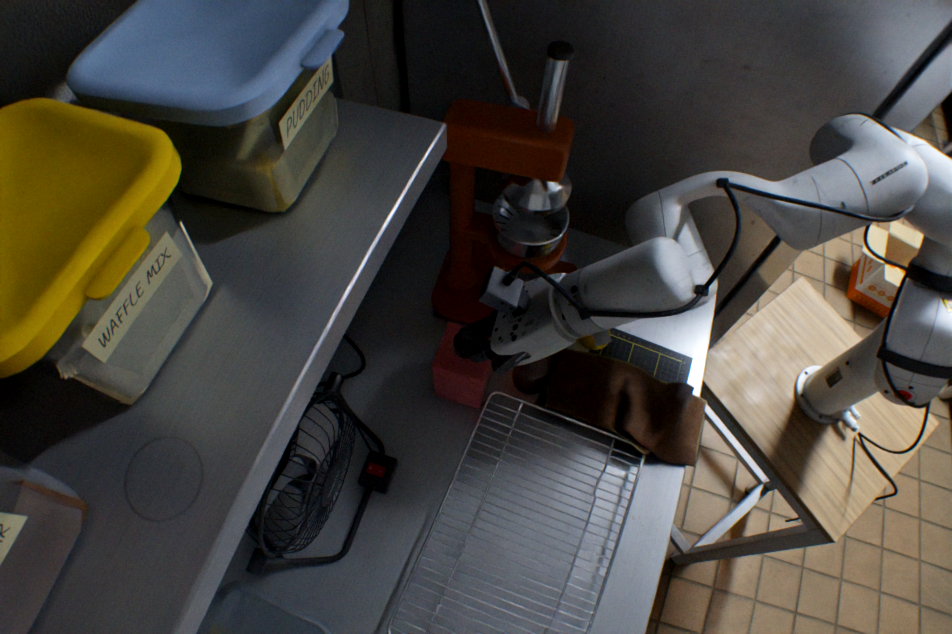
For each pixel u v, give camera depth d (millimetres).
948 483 1656
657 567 737
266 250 354
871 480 883
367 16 742
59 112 250
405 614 707
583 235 1007
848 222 496
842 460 902
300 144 346
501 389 864
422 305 933
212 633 684
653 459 812
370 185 381
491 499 784
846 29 570
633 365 879
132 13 294
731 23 626
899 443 916
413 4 779
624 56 735
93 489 277
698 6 625
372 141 402
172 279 289
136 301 260
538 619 705
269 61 265
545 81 530
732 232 956
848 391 843
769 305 1055
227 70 267
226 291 339
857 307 1997
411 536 757
